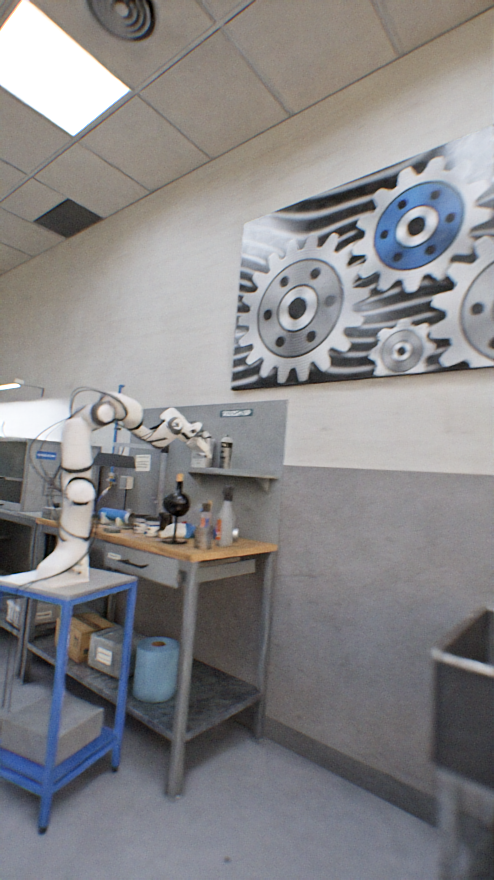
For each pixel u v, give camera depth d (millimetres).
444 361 1738
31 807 1551
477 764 923
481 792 934
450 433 1722
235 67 2153
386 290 1926
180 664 1692
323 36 1972
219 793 1689
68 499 1661
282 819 1582
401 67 2040
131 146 2729
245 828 1529
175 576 1753
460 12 1832
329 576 1972
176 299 2870
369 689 1804
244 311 2440
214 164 2788
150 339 2994
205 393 2601
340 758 1843
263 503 2231
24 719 1647
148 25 1965
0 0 1922
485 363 1645
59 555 1680
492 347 1636
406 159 1938
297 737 1976
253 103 2351
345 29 1935
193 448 2290
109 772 1759
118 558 1994
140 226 3226
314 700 1949
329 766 1869
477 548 1618
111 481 2990
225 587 2338
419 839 1538
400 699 1724
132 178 3032
